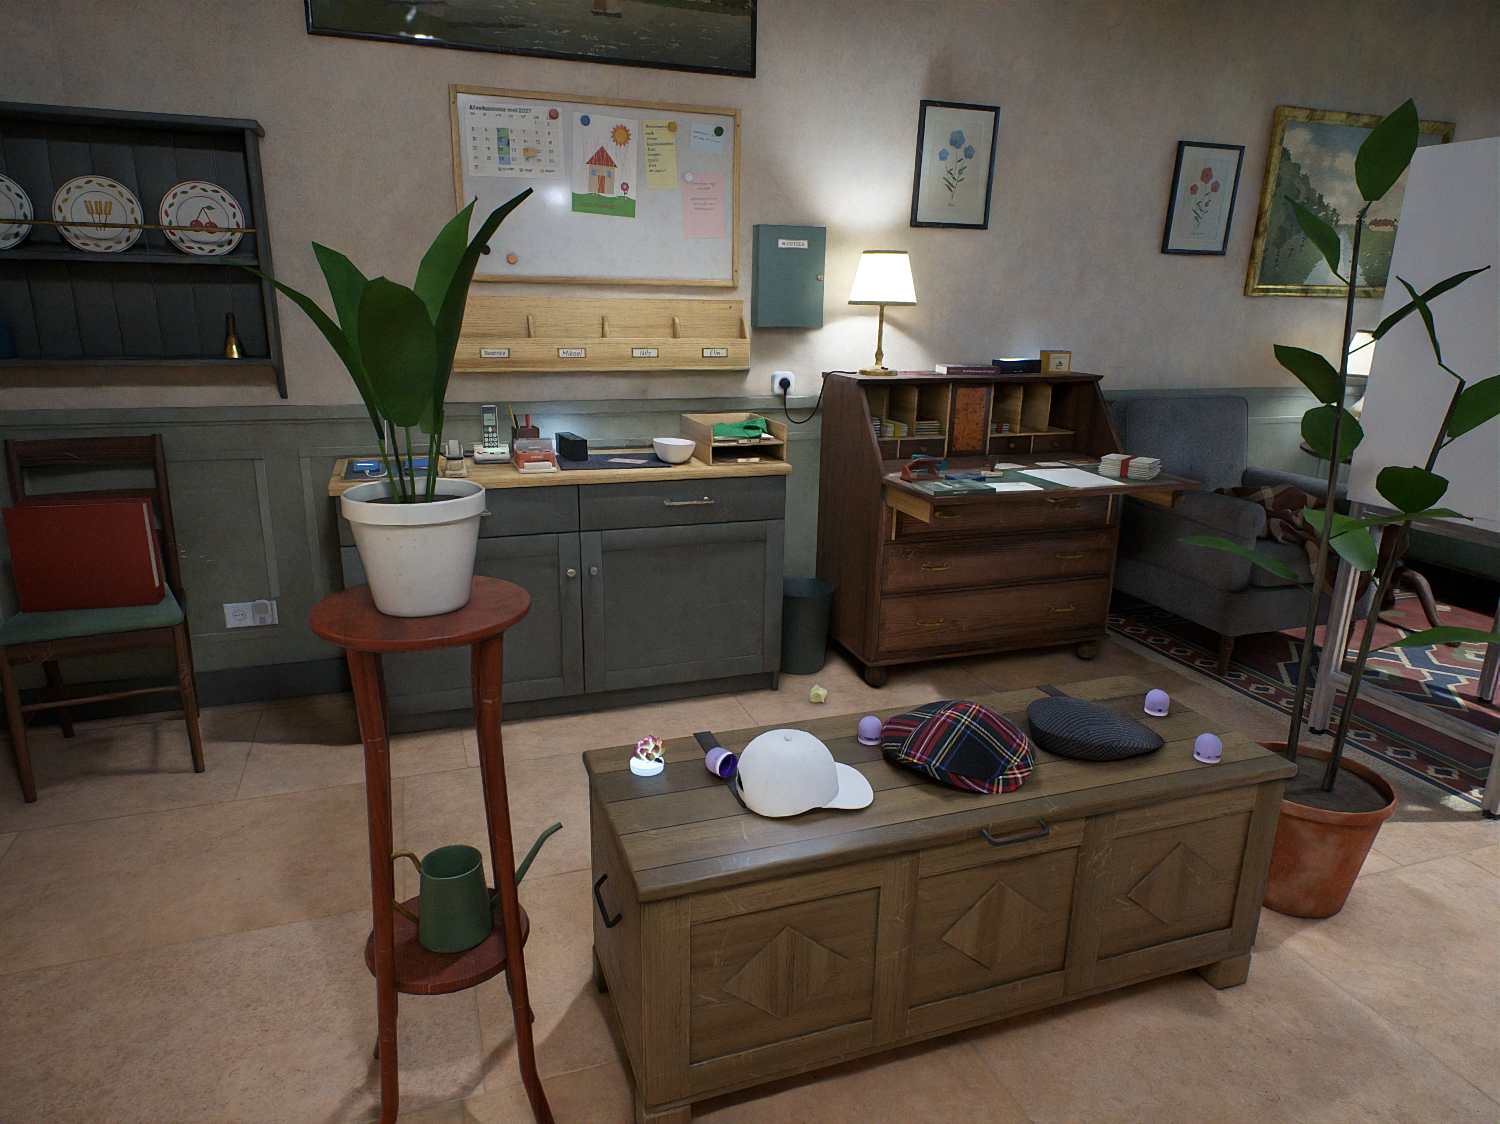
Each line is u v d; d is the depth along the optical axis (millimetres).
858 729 1861
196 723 2673
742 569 3155
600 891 1797
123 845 2353
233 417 2929
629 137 3101
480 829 2450
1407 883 2302
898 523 3220
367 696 1321
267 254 2768
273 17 2712
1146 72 3676
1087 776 1745
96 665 2999
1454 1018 1871
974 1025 1724
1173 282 3974
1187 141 3772
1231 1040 1802
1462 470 2575
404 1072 1691
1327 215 4120
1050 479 3159
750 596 3192
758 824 1566
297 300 1212
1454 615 4278
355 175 2881
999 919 1668
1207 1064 1744
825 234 3343
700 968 1486
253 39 2710
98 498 2797
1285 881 2143
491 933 1563
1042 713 1851
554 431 3282
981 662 3633
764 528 3135
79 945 1999
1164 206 3862
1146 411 3891
